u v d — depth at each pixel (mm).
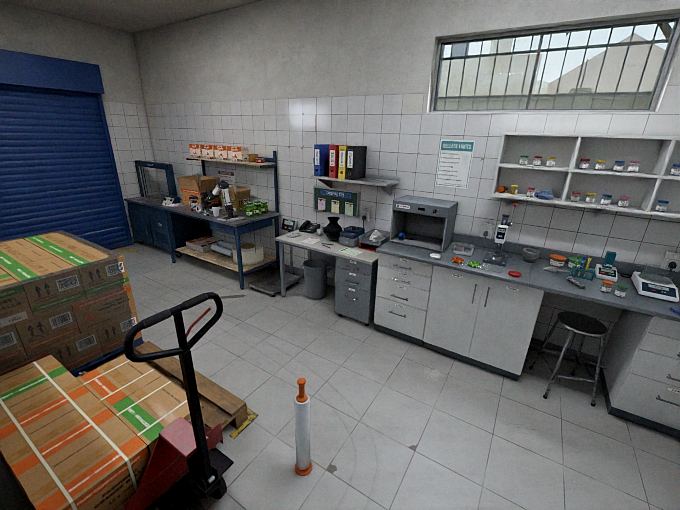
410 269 2658
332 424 2119
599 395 2426
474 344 2592
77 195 4524
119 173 4971
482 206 2831
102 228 4872
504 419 2195
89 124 4487
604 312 2523
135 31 4603
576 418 2217
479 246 2913
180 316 1179
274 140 3871
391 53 2869
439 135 2851
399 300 2854
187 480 1555
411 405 2289
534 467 1873
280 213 4168
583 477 1823
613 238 2399
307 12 3179
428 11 2618
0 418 1625
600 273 2312
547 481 1797
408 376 2567
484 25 2446
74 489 1318
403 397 2358
